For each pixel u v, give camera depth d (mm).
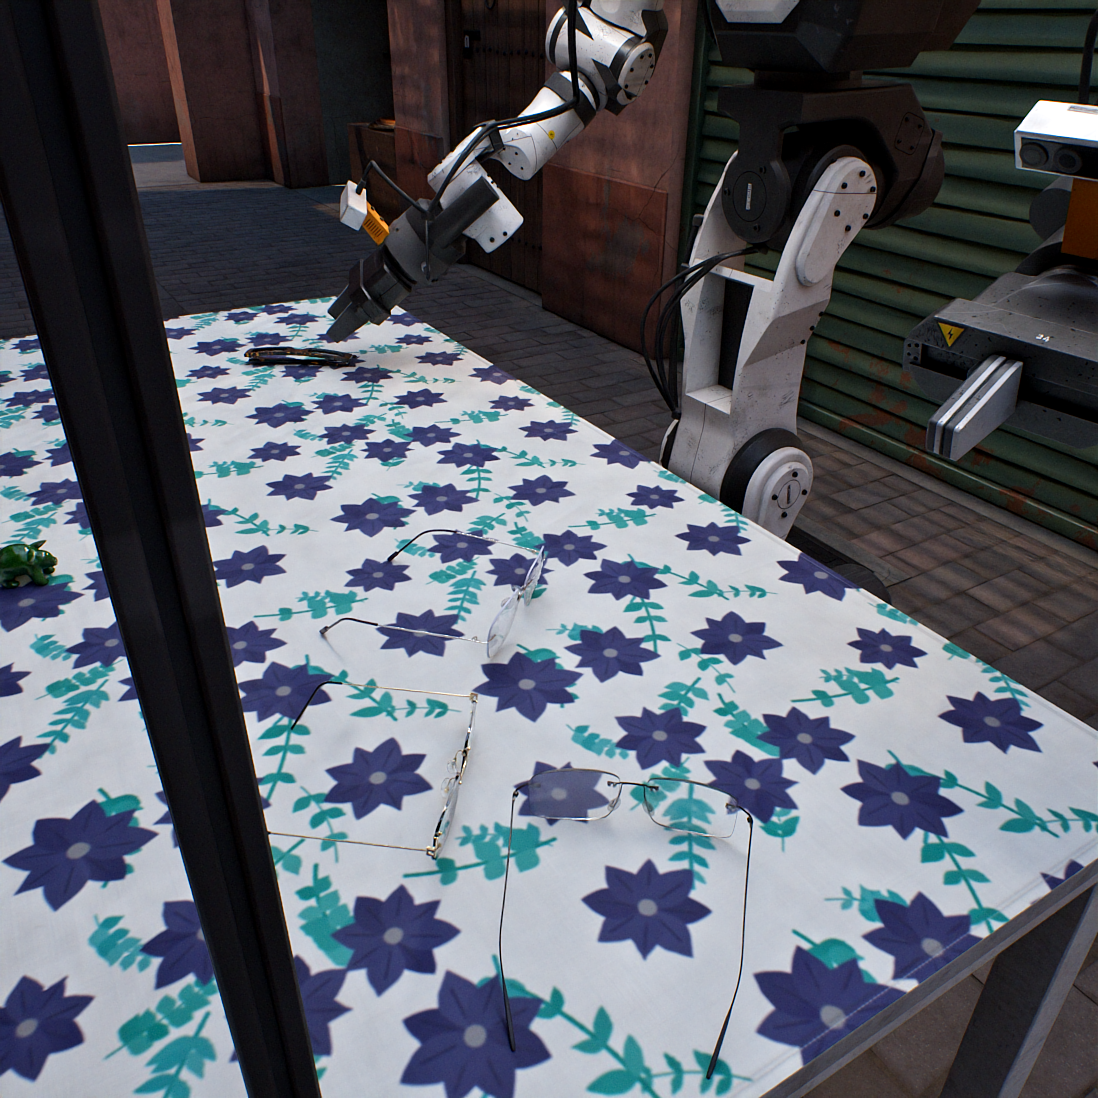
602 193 3550
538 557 729
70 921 488
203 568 190
